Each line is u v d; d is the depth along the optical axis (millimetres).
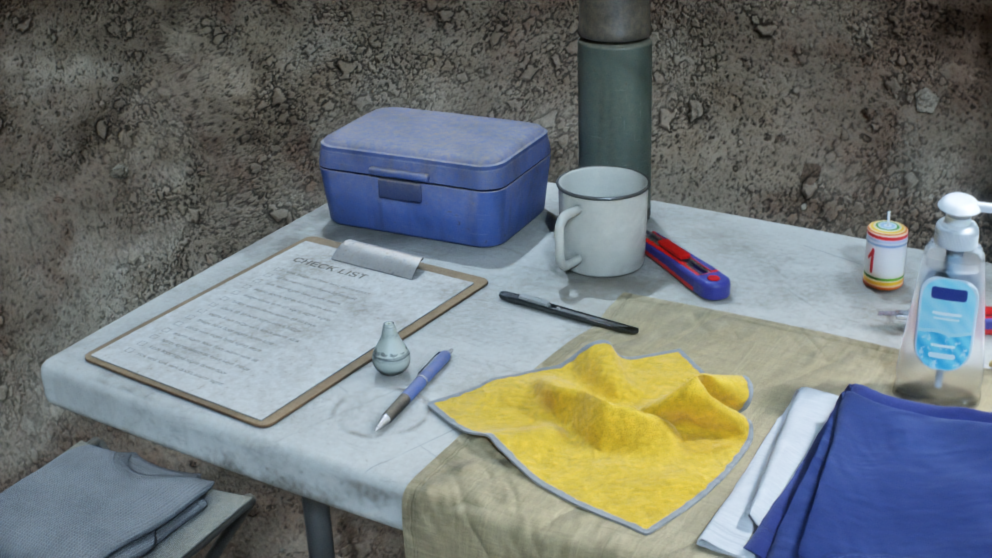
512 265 1281
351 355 1107
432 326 1164
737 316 1160
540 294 1218
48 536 1386
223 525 1496
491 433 967
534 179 1360
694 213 1394
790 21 1858
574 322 1163
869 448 895
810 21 1843
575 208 1217
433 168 1304
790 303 1184
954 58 1741
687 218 1381
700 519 876
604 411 958
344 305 1198
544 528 878
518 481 929
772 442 955
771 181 1907
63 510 1443
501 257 1300
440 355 1091
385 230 1366
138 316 1199
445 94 2193
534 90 2129
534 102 2126
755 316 1162
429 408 1031
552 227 1368
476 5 2164
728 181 1944
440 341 1137
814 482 865
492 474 938
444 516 910
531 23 2127
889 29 1783
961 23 1727
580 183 1288
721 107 1958
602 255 1236
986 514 818
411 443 983
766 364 1076
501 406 1021
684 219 1379
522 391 1040
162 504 1480
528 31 2129
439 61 2194
